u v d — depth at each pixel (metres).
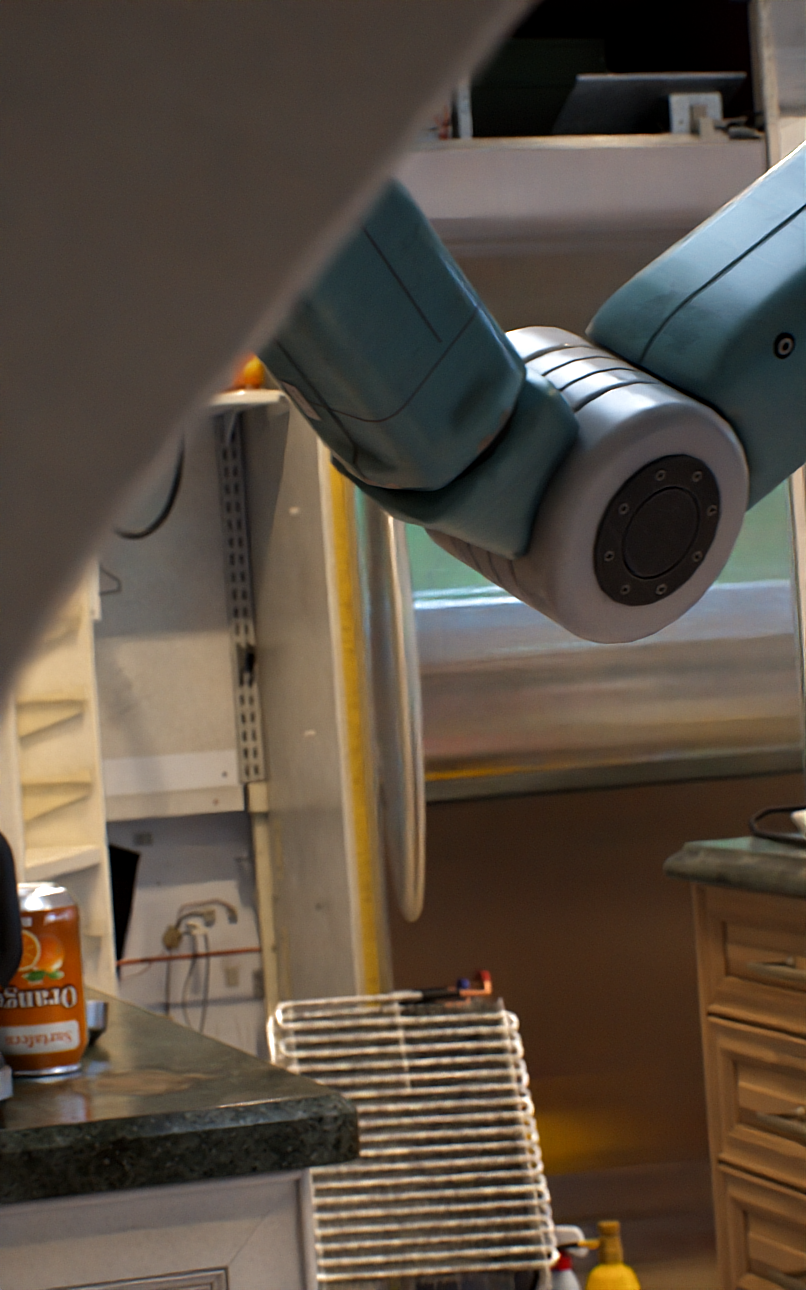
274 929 5.053
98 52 0.184
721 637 4.734
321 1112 1.829
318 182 0.187
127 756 4.980
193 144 0.185
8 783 3.949
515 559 0.956
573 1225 4.652
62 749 4.299
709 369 0.969
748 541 4.749
